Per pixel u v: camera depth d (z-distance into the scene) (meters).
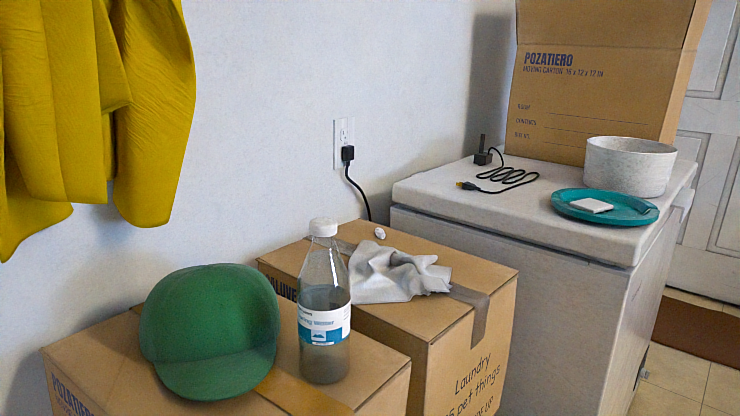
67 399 0.629
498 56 1.638
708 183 2.304
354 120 1.121
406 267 0.867
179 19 0.588
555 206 0.990
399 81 1.232
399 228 1.183
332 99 1.056
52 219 0.657
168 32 0.616
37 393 0.712
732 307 2.353
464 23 1.415
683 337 2.089
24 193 0.629
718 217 2.322
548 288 0.982
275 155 0.965
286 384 0.601
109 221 0.737
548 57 1.326
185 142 0.663
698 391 1.778
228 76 0.840
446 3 1.317
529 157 1.429
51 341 0.711
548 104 1.357
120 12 0.587
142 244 0.787
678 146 2.345
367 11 1.078
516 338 1.057
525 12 1.325
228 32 0.820
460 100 1.503
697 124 2.273
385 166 1.270
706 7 1.254
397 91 1.235
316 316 0.565
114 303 0.773
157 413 0.551
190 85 0.632
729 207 2.279
